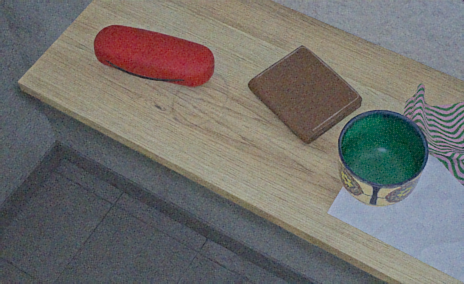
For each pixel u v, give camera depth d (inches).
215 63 38.09
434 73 37.11
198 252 70.61
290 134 35.57
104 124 36.38
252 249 67.26
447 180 33.83
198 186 64.21
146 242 71.35
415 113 33.91
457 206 33.11
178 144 35.56
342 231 32.74
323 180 34.15
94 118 36.60
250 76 37.54
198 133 35.85
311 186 34.01
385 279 31.94
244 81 37.39
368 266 31.90
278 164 34.72
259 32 39.06
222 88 37.22
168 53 36.52
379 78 37.10
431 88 36.63
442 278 31.37
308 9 39.25
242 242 67.63
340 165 31.86
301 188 33.98
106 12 40.31
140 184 71.34
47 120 71.89
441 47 36.01
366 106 36.24
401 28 36.54
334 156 34.81
